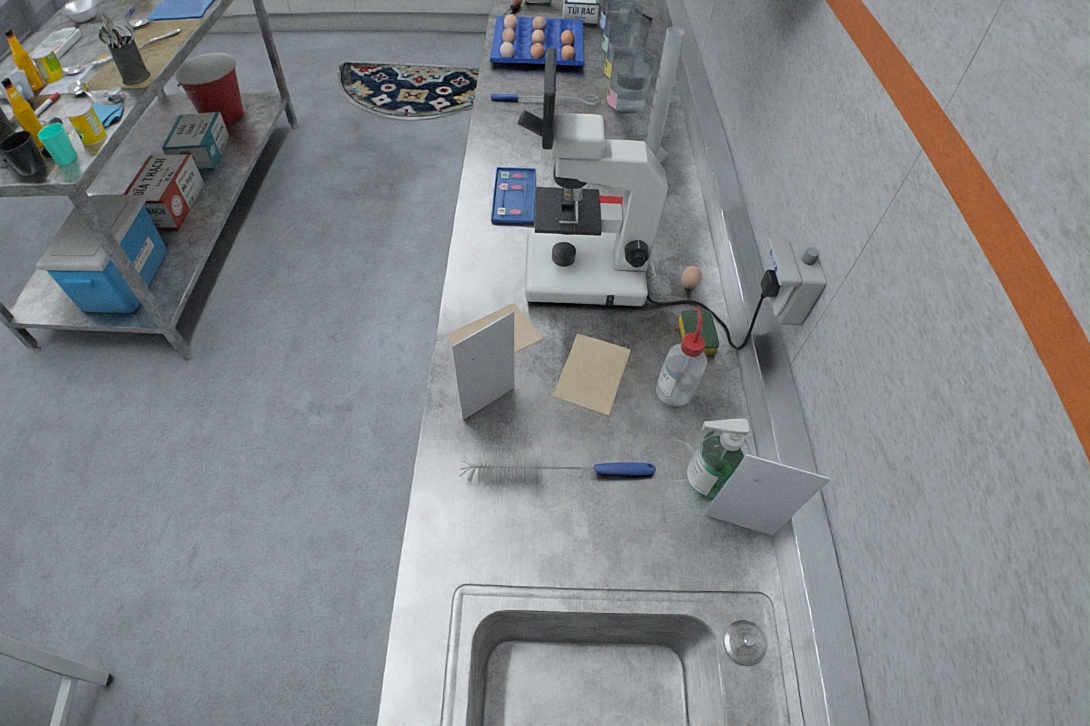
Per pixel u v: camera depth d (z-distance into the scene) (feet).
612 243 4.329
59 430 6.703
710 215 4.707
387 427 6.915
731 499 3.067
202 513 6.214
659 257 4.491
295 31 12.558
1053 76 1.626
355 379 7.291
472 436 3.550
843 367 2.982
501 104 5.644
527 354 3.919
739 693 2.760
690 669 3.218
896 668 2.335
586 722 3.155
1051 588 1.589
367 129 10.365
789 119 3.719
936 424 2.225
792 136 3.673
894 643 2.372
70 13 7.001
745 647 2.863
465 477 3.395
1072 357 1.581
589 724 3.149
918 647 2.208
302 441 6.772
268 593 5.764
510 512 3.282
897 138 2.529
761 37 4.203
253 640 5.491
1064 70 1.576
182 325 7.698
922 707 2.129
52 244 6.393
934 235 2.273
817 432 3.232
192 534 6.071
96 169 5.280
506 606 2.982
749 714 2.704
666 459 3.502
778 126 3.899
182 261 7.491
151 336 7.575
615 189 4.946
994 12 1.870
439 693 2.738
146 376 7.208
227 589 5.761
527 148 5.241
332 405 7.064
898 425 2.483
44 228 8.763
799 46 3.554
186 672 5.272
